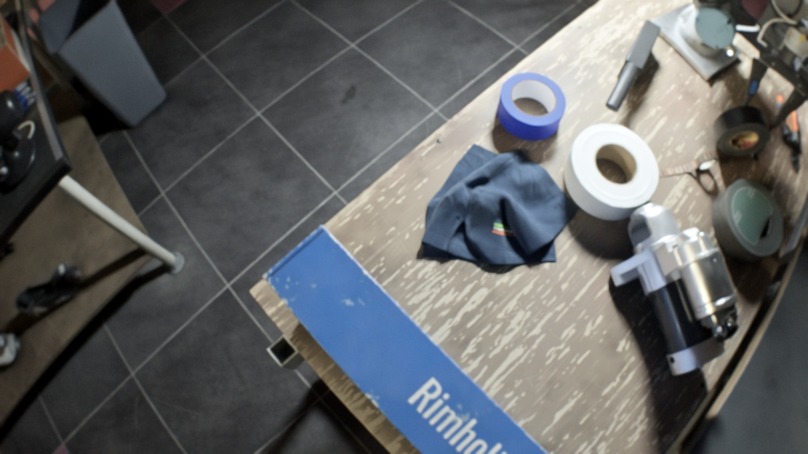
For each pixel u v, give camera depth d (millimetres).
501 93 767
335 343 450
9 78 899
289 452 1319
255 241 1587
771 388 585
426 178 765
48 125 880
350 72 1848
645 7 918
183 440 1331
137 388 1397
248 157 1717
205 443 1329
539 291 688
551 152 776
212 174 1697
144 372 1419
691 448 571
